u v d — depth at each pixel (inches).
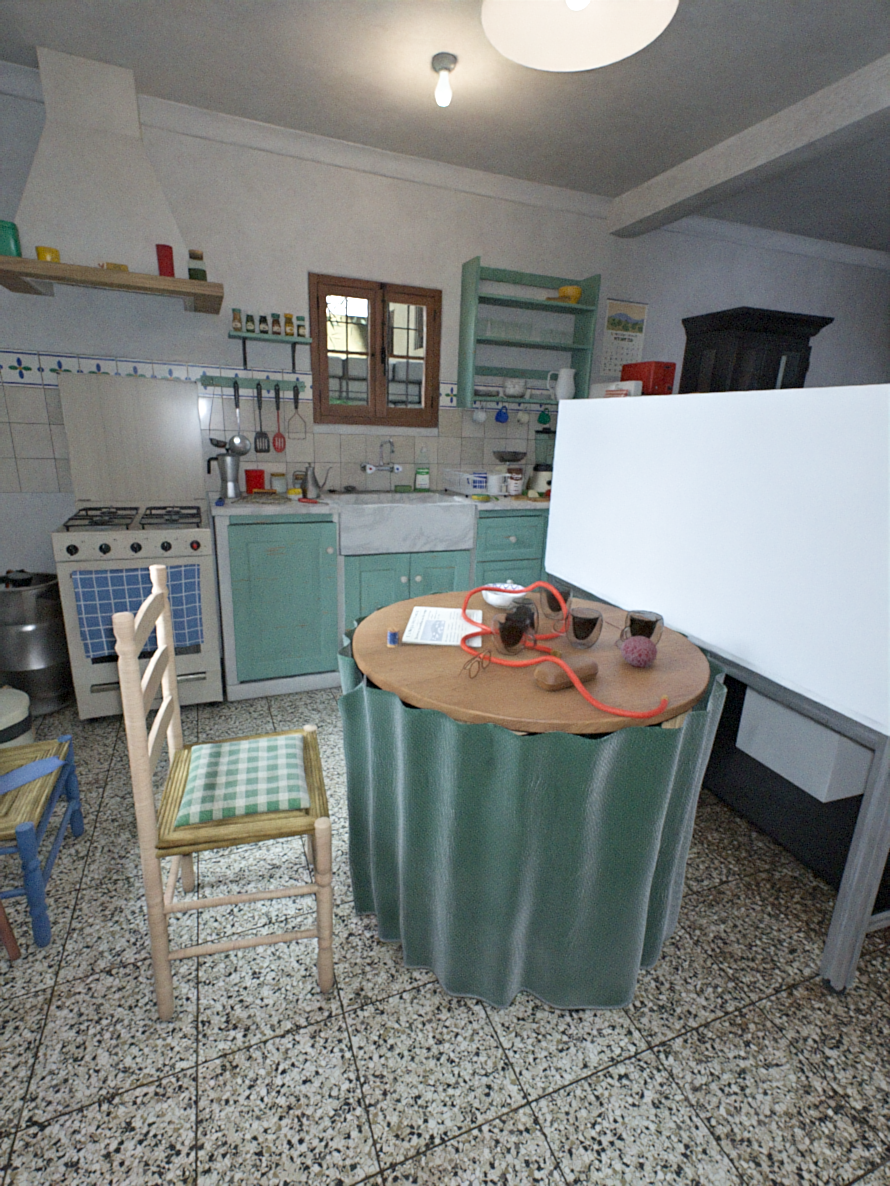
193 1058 49.25
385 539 111.10
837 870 59.81
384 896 56.93
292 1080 47.84
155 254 92.28
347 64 86.22
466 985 52.85
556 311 133.99
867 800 52.44
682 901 67.07
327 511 104.84
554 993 51.98
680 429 69.82
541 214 128.86
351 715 55.10
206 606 99.59
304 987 55.38
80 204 88.96
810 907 67.16
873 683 50.63
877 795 52.04
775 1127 46.21
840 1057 51.50
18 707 74.10
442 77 84.39
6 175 95.48
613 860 48.35
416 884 52.36
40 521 109.51
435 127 103.06
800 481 55.77
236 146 105.41
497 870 47.98
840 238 154.46
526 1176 42.52
